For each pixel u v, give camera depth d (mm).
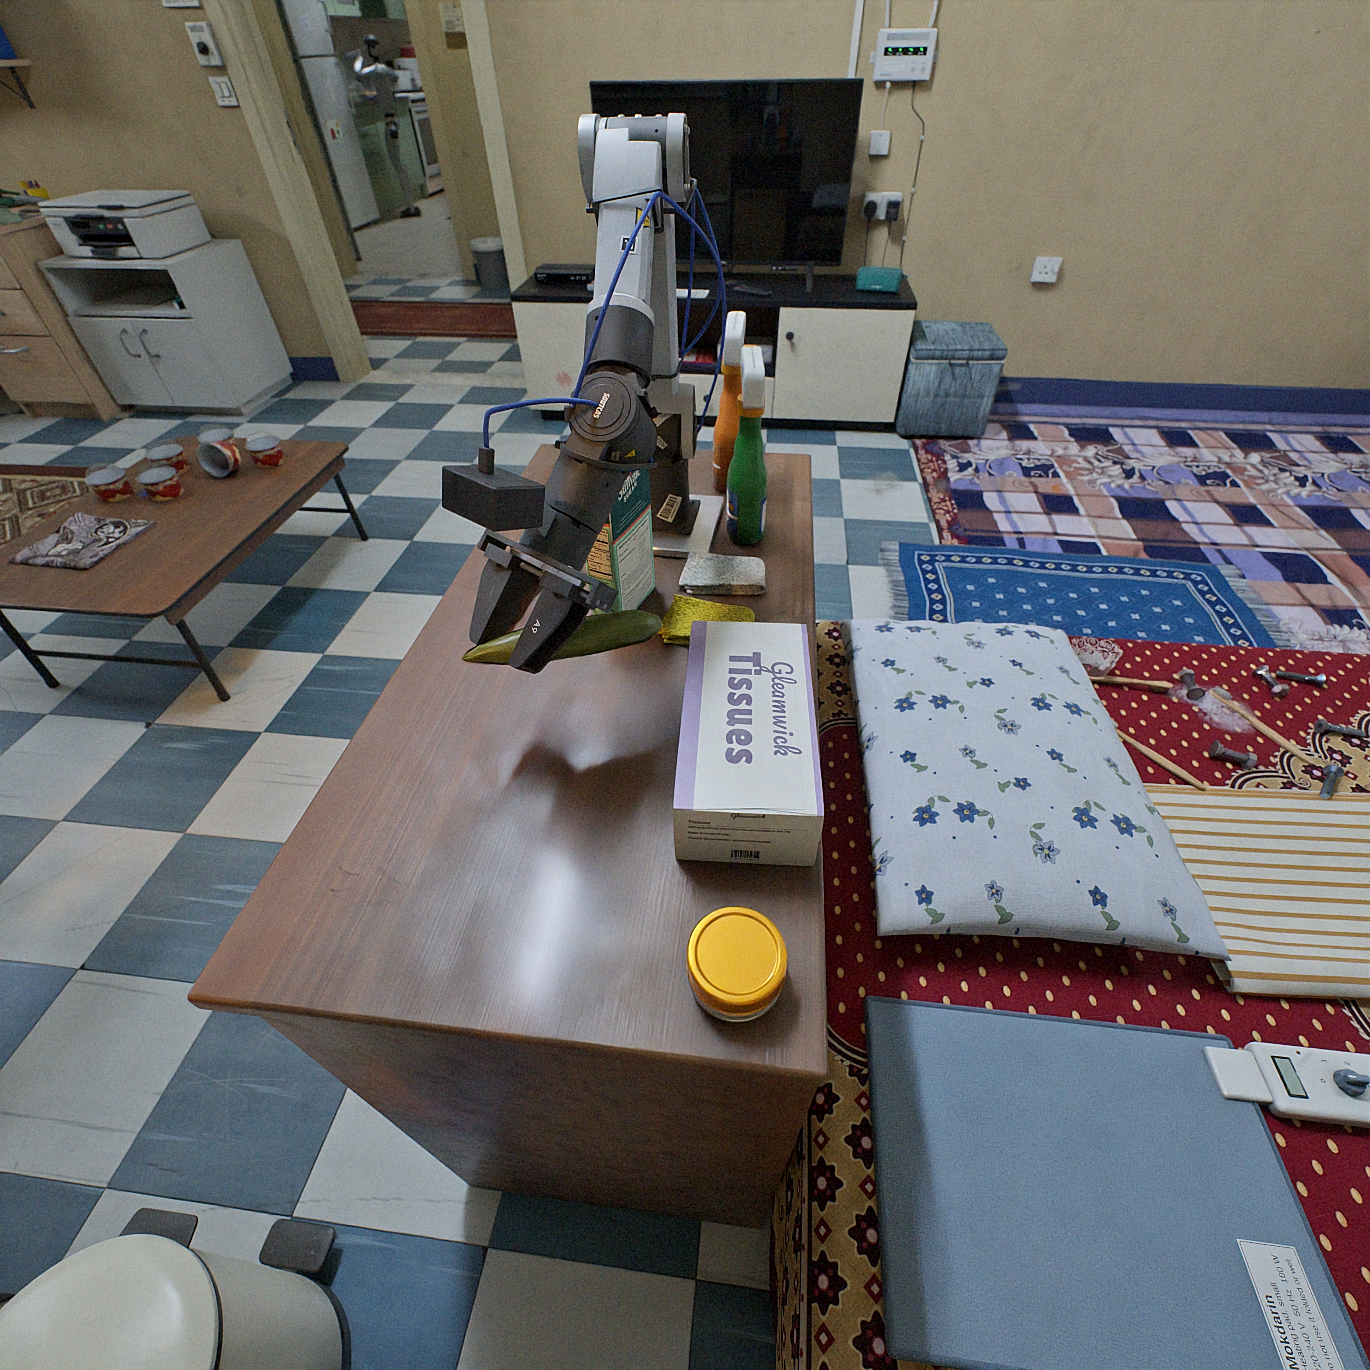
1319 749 1054
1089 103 2403
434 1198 993
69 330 2902
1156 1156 664
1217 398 3011
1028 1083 711
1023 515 2385
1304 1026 760
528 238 2900
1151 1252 612
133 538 1720
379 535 2345
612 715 670
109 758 1619
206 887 1366
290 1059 1132
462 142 4349
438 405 3190
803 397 2808
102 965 1252
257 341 3161
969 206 2647
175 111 2732
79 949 1275
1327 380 2922
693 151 2466
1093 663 1143
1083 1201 639
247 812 1499
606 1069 513
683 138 571
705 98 2359
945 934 845
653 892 530
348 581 2145
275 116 2752
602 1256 943
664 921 512
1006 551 2213
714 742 548
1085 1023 754
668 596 814
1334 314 2754
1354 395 2940
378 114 6503
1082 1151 667
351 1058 577
